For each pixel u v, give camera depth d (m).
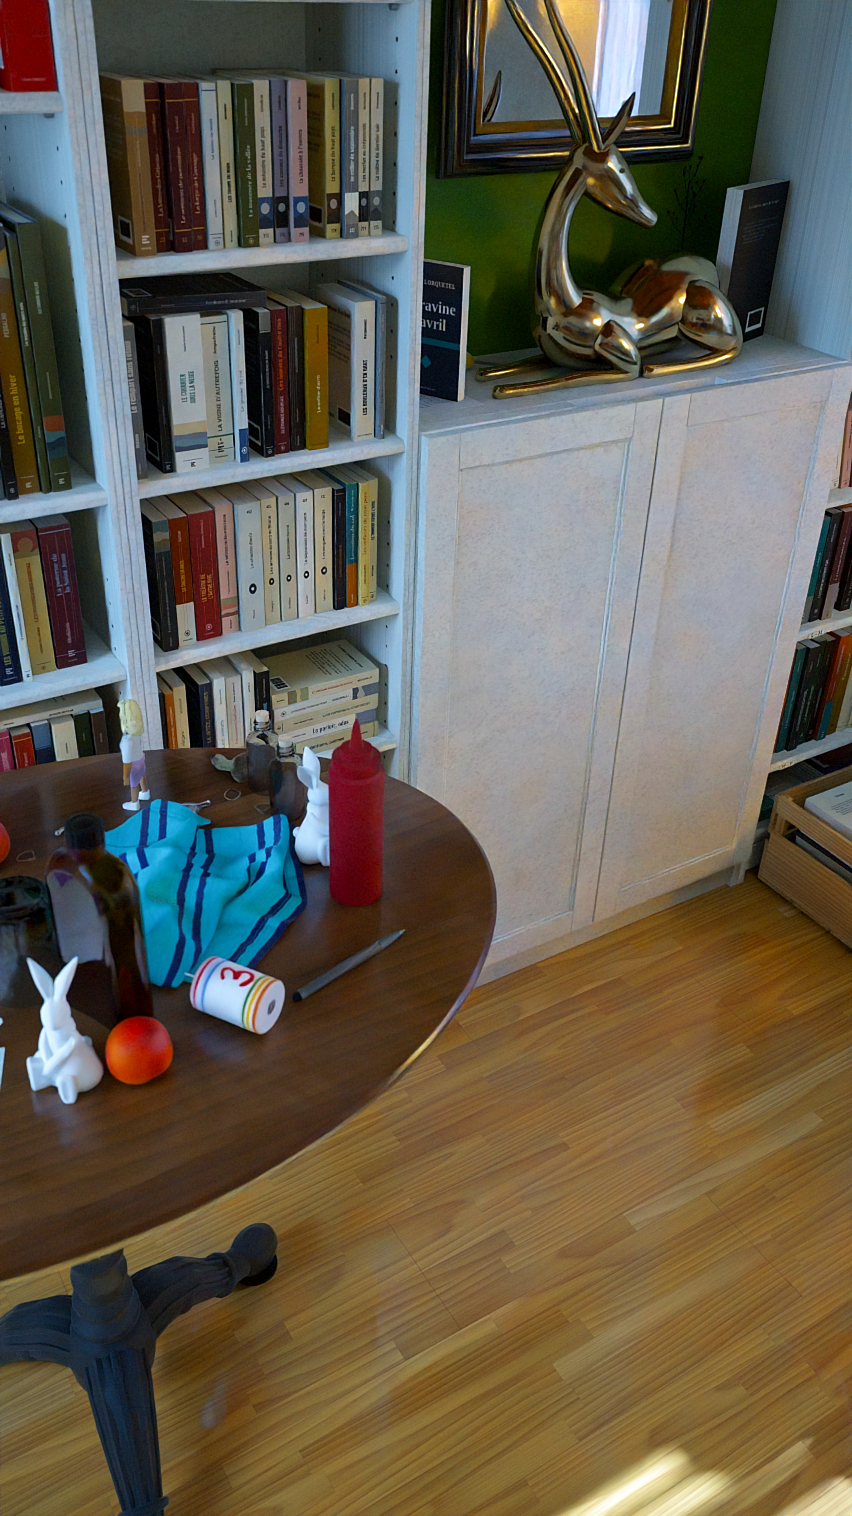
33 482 1.409
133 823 1.381
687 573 1.993
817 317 2.003
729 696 2.206
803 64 1.902
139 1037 1.047
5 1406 1.594
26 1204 0.962
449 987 1.178
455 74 1.639
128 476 1.431
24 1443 1.555
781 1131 2.005
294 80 1.339
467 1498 1.514
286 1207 1.858
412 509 1.664
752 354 1.984
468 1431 1.583
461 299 1.653
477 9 1.624
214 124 1.319
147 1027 1.055
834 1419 1.609
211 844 1.351
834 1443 1.583
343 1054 1.102
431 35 1.657
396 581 1.732
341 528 1.650
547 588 1.846
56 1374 1.631
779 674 2.241
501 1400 1.618
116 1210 0.960
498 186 1.816
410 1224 1.839
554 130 1.776
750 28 1.913
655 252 2.021
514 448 1.680
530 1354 1.673
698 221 2.037
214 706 1.680
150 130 1.296
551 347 1.787
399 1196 1.880
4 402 1.343
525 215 1.863
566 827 2.141
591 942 2.379
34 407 1.364
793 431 1.964
